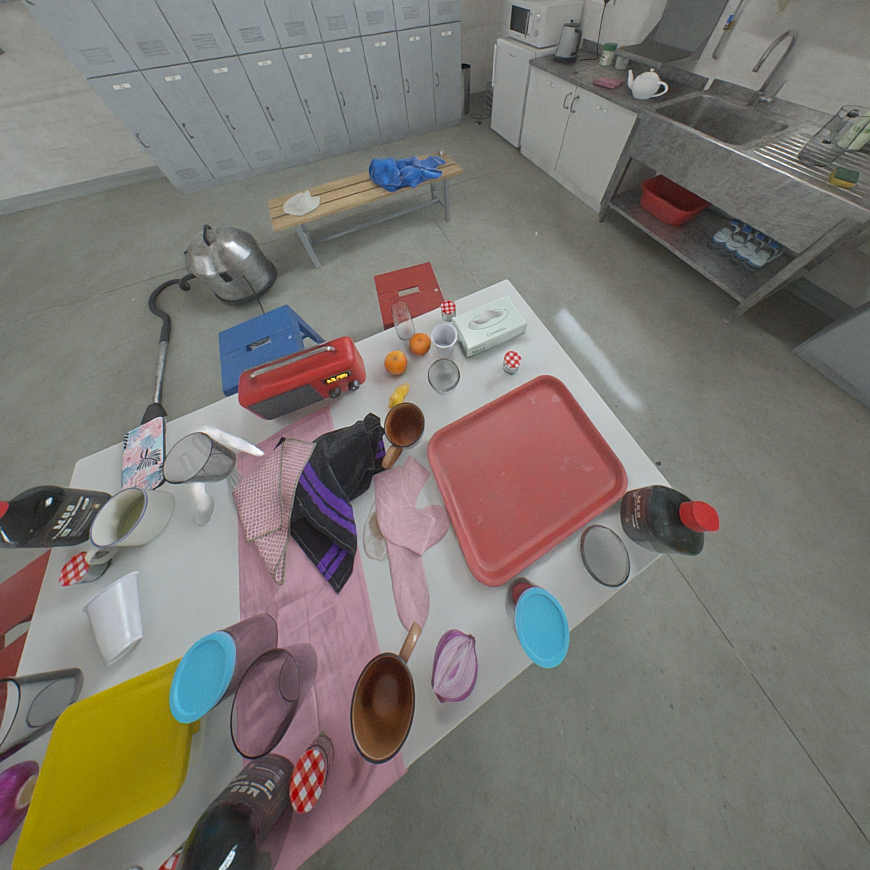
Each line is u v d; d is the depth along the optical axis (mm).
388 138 3167
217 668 425
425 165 2109
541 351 880
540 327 931
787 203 1290
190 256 1616
